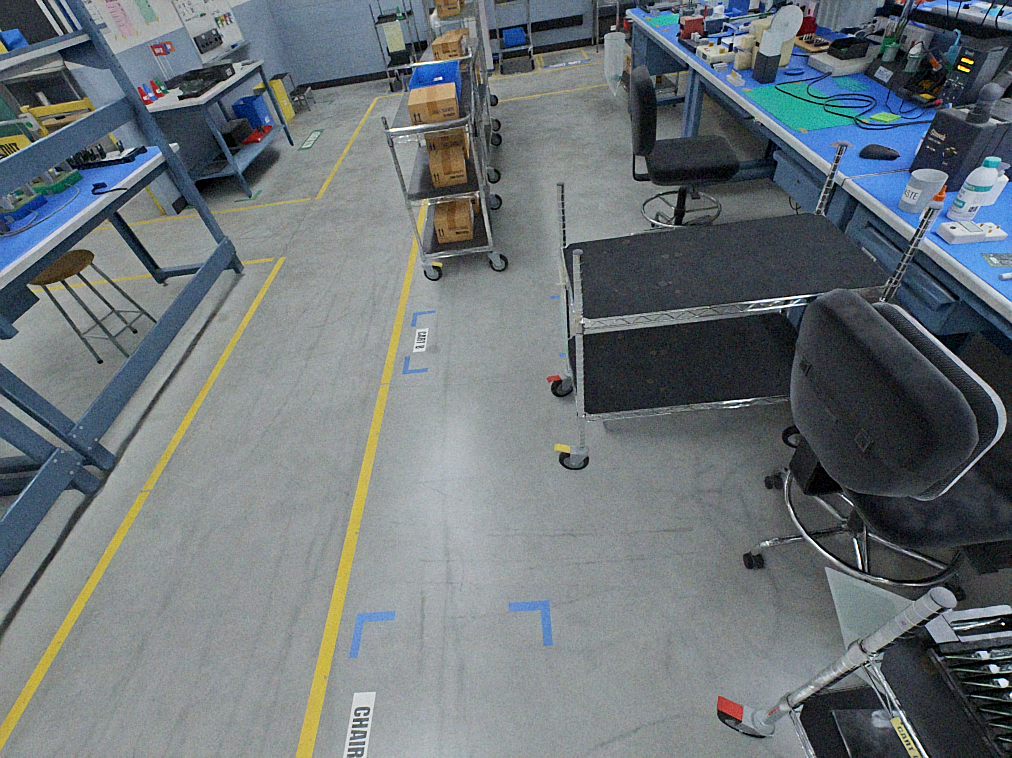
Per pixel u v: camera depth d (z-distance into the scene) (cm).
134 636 171.0
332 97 696.6
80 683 162.0
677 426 204.3
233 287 339.8
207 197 474.2
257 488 210.6
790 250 150.1
